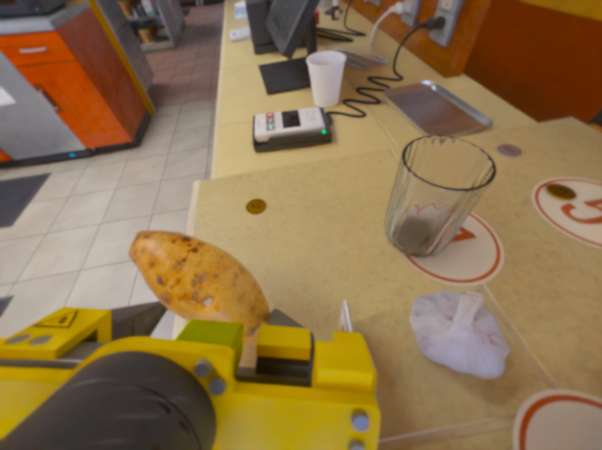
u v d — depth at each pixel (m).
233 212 0.317
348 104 0.566
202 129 2.312
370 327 0.219
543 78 1.833
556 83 1.762
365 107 0.565
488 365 0.168
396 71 0.669
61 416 0.064
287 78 0.674
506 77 2.092
